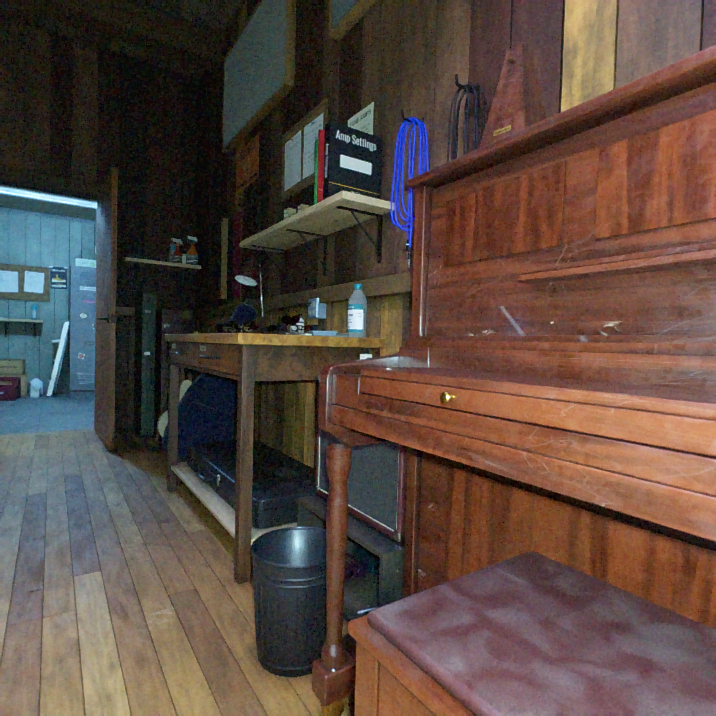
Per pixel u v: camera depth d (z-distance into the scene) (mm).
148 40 3549
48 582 1565
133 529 2019
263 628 1168
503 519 921
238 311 2905
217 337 1733
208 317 4112
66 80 3889
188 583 1583
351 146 1892
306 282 2559
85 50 3955
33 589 1519
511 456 600
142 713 1028
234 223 3333
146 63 4221
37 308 6591
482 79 1519
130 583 1573
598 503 504
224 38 3807
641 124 719
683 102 672
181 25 3624
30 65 3754
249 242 2592
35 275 6551
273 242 2573
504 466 609
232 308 3463
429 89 1732
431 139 1721
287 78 2680
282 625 1140
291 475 2013
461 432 673
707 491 421
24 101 3757
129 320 4221
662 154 689
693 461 430
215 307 3823
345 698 1089
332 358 1769
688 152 661
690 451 434
